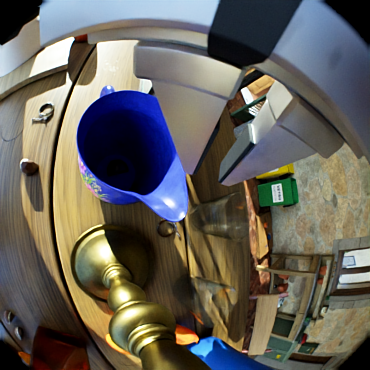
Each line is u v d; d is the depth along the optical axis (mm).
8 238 86
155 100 120
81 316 125
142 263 179
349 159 971
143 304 62
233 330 292
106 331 137
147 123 155
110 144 183
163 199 117
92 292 133
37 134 131
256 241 1732
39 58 92
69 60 151
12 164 103
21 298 69
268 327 314
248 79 172
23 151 116
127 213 204
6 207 92
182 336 168
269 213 1956
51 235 135
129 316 52
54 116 148
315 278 942
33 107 121
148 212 223
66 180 158
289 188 1503
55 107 147
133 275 156
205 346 175
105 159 192
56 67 126
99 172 185
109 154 195
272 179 2036
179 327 183
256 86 2505
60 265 139
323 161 1322
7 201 94
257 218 1720
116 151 199
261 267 1609
